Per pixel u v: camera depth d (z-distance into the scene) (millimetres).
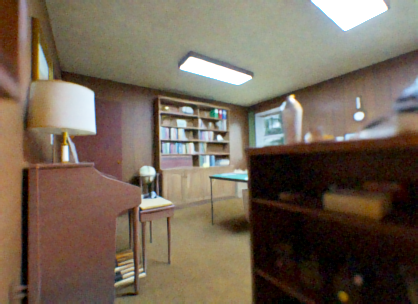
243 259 1716
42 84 1046
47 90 1046
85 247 1132
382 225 451
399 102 523
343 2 1683
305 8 1835
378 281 677
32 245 1000
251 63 2871
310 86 3831
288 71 3176
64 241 1077
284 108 784
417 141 394
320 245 935
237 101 4766
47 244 1034
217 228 2501
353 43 2433
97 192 1181
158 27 2037
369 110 3045
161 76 3225
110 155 3124
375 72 2982
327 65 3005
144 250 1548
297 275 725
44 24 1622
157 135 3584
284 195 724
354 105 3213
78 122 1118
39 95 1042
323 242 923
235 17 1925
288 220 939
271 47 2469
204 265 1638
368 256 778
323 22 2034
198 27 2055
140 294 1304
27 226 1101
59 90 1065
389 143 430
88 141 2957
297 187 999
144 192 3552
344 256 849
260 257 809
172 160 3638
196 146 4079
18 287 868
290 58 2759
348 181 836
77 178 1126
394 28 2165
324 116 3612
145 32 2110
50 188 1053
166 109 3658
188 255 1817
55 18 1868
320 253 884
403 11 1910
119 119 3231
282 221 910
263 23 2023
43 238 1026
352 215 520
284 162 944
